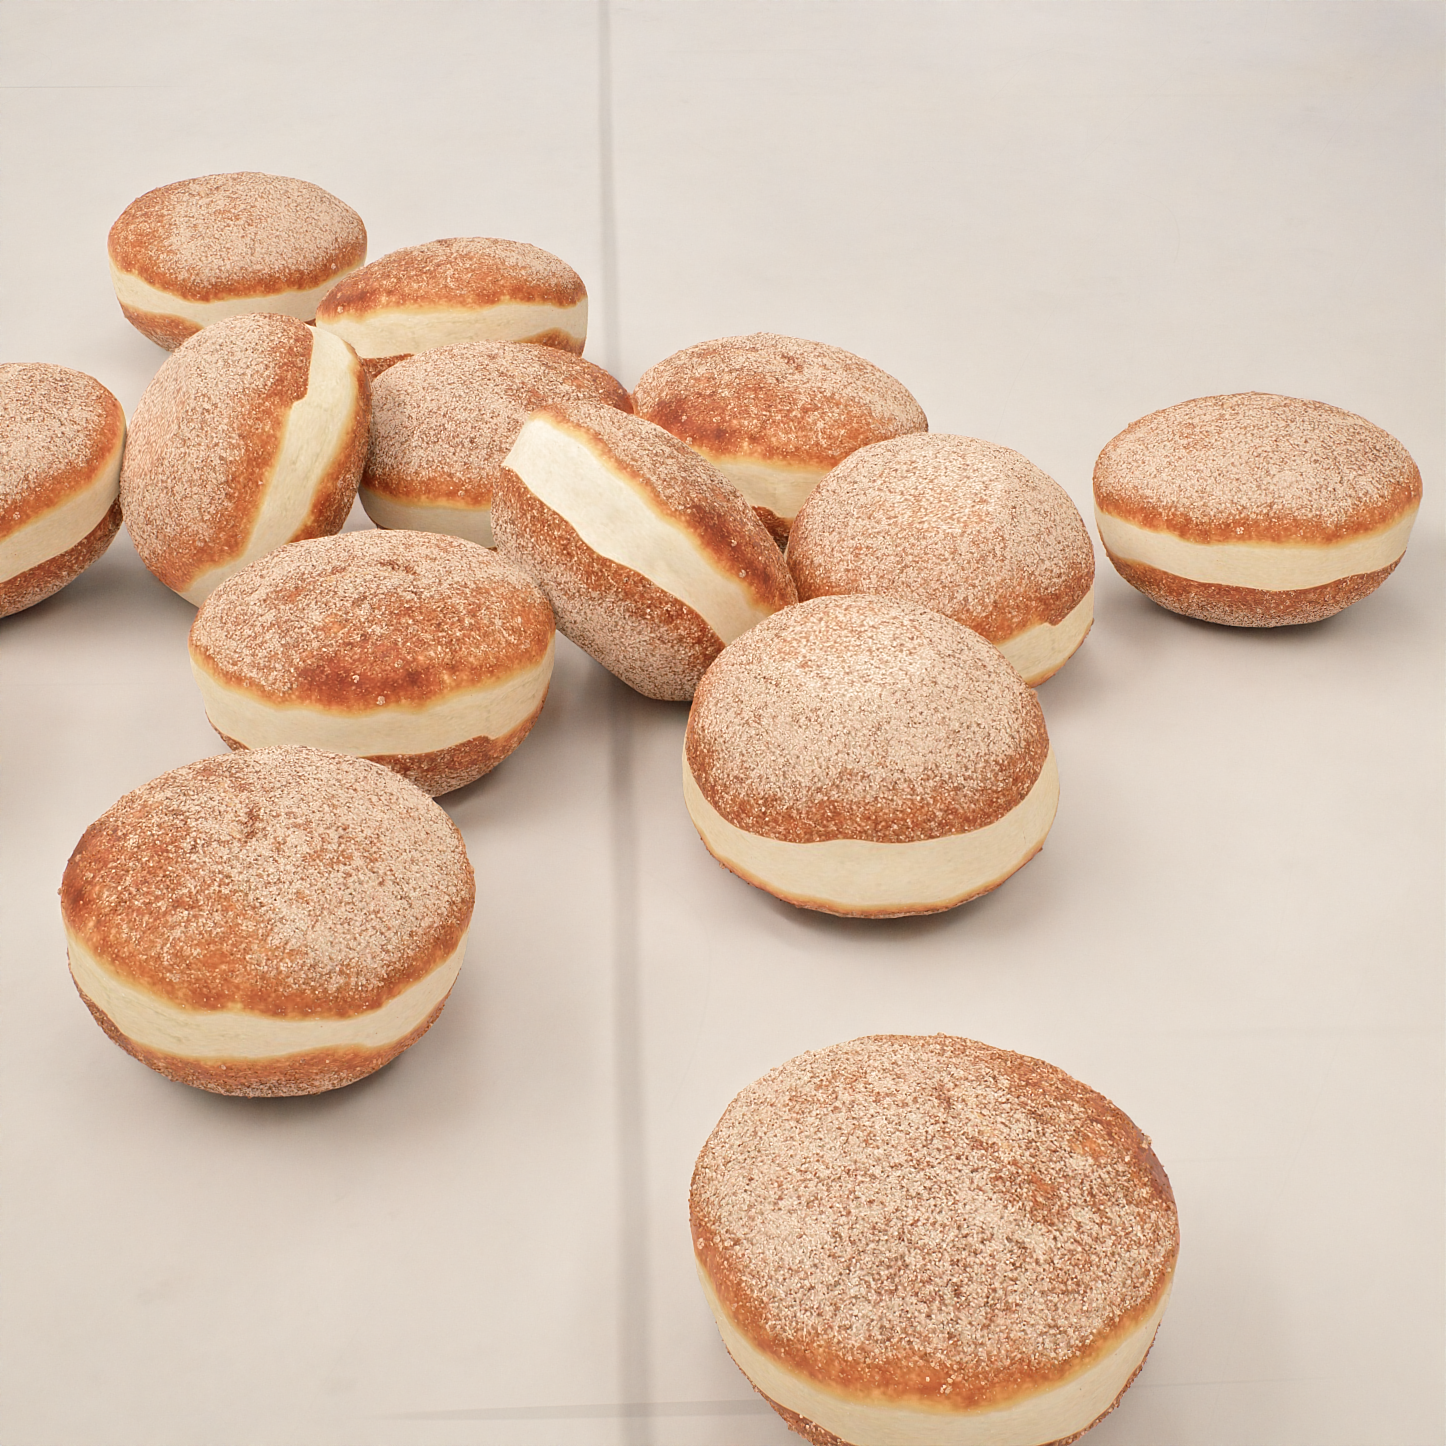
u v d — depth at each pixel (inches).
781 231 38.58
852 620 22.71
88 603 27.83
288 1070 19.34
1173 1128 20.25
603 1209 19.35
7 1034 21.14
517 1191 19.51
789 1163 16.65
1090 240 38.41
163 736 25.38
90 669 26.55
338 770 20.64
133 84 45.01
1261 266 37.52
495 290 29.71
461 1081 20.67
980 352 34.44
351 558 23.84
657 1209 19.35
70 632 27.25
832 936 22.51
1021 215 39.36
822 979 21.95
